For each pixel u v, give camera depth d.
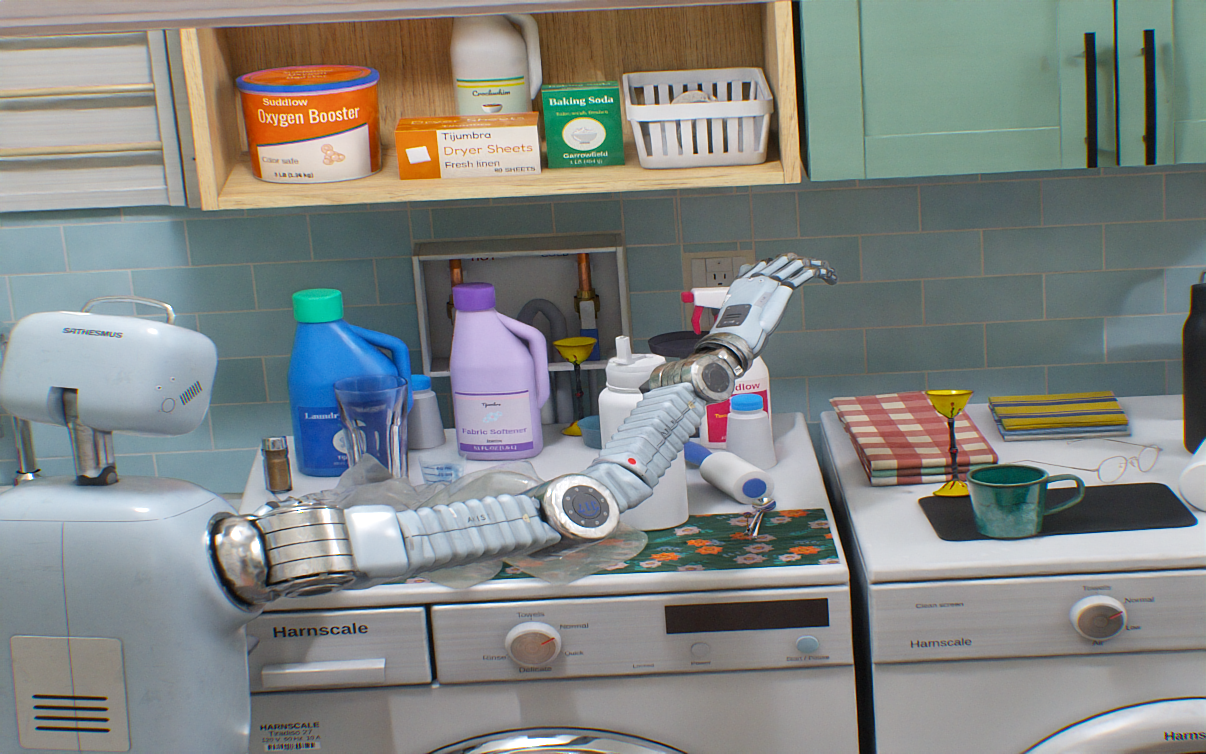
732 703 3.709
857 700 3.999
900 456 3.961
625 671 3.687
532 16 4.189
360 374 4.067
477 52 4.084
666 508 3.810
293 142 3.984
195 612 3.137
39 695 3.162
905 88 3.914
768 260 3.771
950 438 3.888
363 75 4.011
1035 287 4.340
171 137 4.200
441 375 4.281
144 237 4.299
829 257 4.322
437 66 4.210
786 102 3.910
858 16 3.883
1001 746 3.733
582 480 3.392
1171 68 3.902
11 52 4.201
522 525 3.330
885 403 4.212
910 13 3.882
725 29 4.198
